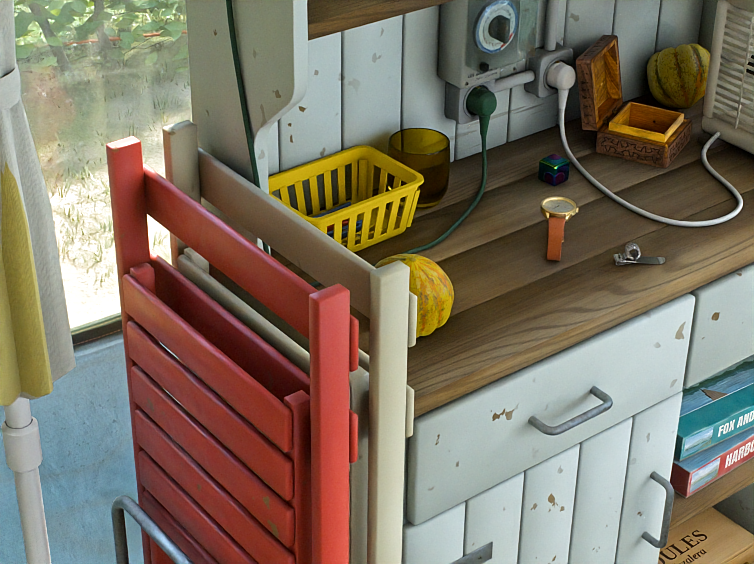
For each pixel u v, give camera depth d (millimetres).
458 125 1971
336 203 1893
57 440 1885
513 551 1765
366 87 1839
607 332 1700
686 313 1770
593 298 1707
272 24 1506
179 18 5860
